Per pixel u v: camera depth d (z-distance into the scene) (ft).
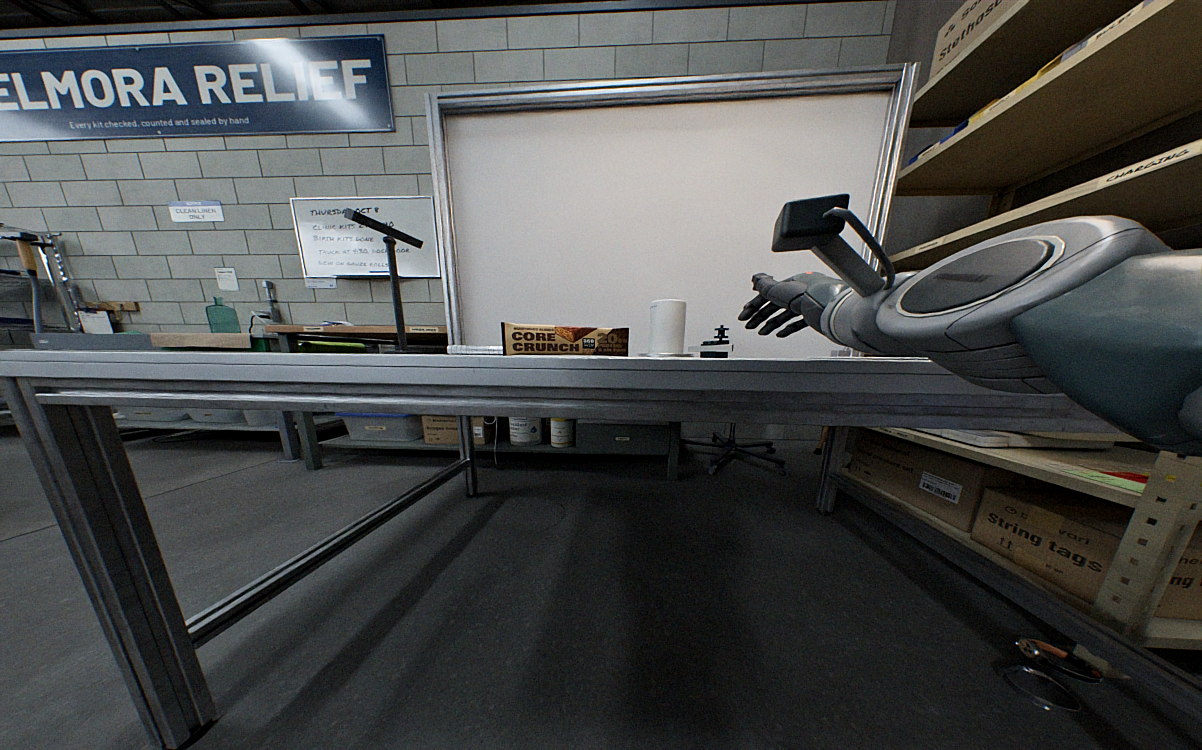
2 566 2.368
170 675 1.251
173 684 1.260
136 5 10.838
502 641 1.792
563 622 1.924
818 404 0.771
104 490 1.079
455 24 5.036
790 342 3.066
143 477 4.059
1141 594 1.510
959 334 0.354
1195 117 2.174
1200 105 2.100
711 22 4.856
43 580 2.228
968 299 0.348
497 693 1.517
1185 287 0.221
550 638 1.814
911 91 2.458
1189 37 1.691
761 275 0.972
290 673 1.601
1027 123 2.318
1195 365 0.204
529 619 1.943
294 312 6.218
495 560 2.496
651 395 0.773
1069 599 1.808
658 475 4.310
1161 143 2.311
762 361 0.698
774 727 1.389
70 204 5.986
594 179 2.900
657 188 2.872
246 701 1.471
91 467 1.052
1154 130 2.344
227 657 1.681
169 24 5.218
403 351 2.354
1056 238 0.317
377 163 5.545
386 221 5.719
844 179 2.733
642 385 0.737
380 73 5.220
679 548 2.677
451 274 3.074
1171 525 1.430
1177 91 2.030
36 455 0.983
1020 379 0.383
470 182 2.997
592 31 4.961
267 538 2.759
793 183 2.772
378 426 4.513
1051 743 1.342
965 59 2.405
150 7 10.865
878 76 2.455
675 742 1.332
